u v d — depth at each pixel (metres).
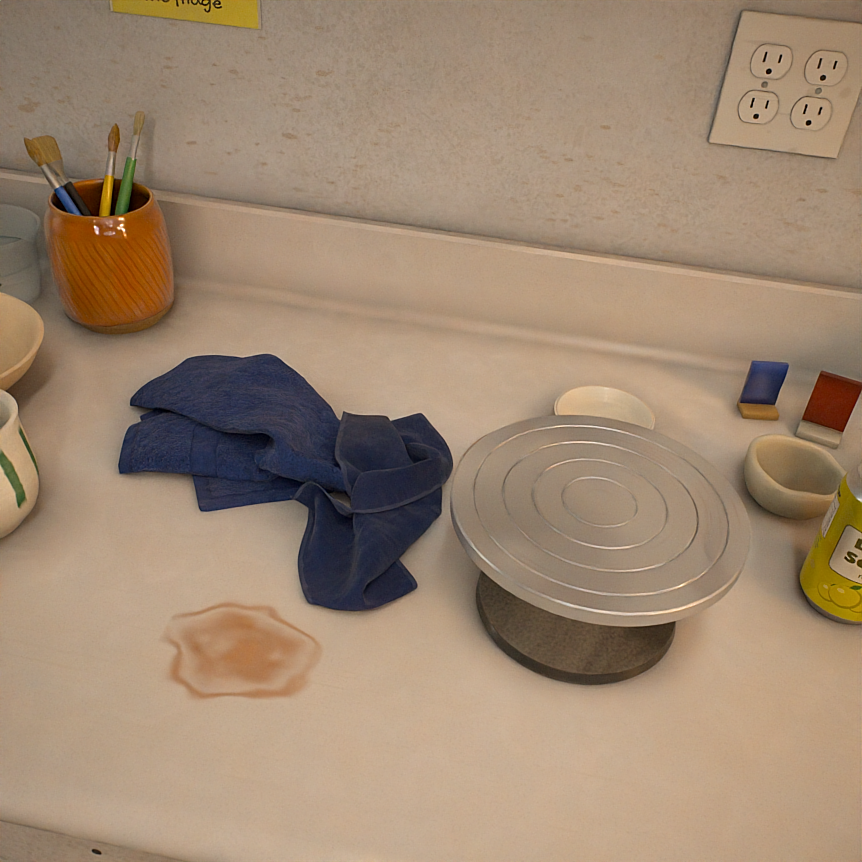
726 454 0.835
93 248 0.855
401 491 0.730
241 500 0.737
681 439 0.849
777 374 0.868
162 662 0.611
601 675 0.613
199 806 0.532
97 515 0.719
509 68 0.836
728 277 0.899
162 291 0.921
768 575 0.714
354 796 0.544
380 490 0.719
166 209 0.966
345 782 0.551
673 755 0.580
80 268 0.867
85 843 0.579
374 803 0.541
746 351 0.942
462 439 0.827
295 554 0.699
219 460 0.753
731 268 0.912
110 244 0.857
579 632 0.631
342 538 0.713
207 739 0.568
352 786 0.549
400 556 0.696
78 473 0.756
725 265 0.912
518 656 0.625
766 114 0.813
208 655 0.618
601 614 0.534
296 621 0.647
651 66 0.812
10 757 0.549
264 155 0.931
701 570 0.565
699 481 0.634
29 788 0.536
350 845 0.520
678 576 0.560
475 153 0.890
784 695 0.623
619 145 0.859
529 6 0.801
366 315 0.990
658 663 0.638
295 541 0.710
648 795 0.557
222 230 0.969
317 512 0.716
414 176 0.915
